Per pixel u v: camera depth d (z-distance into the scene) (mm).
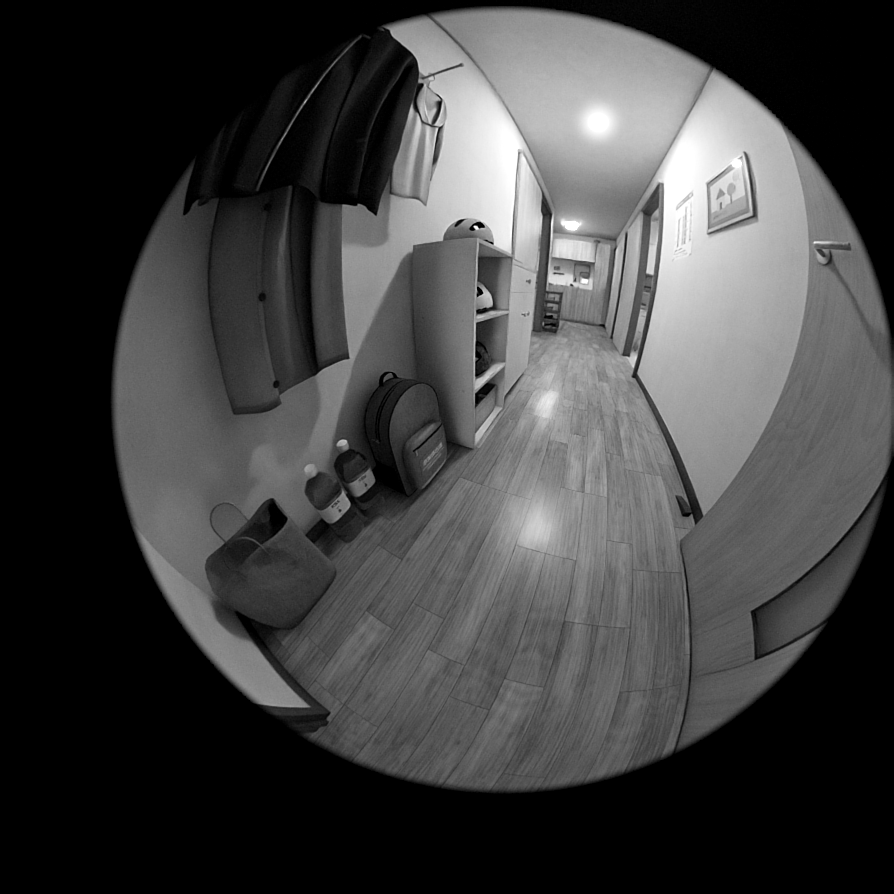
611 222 3348
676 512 730
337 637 278
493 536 681
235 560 203
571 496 848
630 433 1261
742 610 172
